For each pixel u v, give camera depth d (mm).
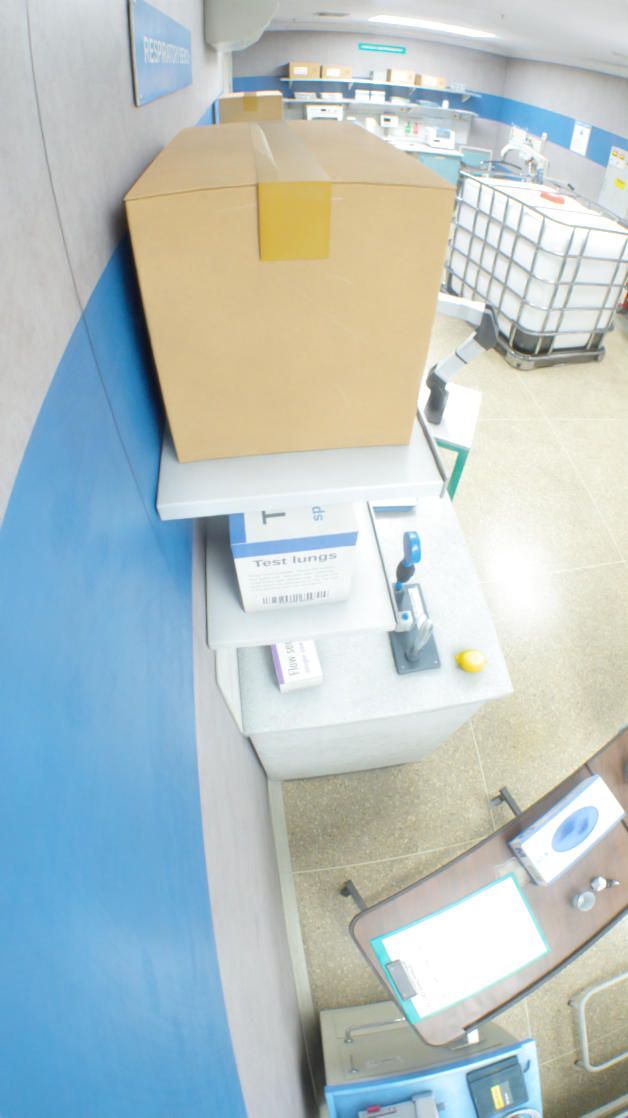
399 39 3940
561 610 2181
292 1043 742
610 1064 829
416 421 515
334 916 1423
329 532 589
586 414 3066
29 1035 81
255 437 458
